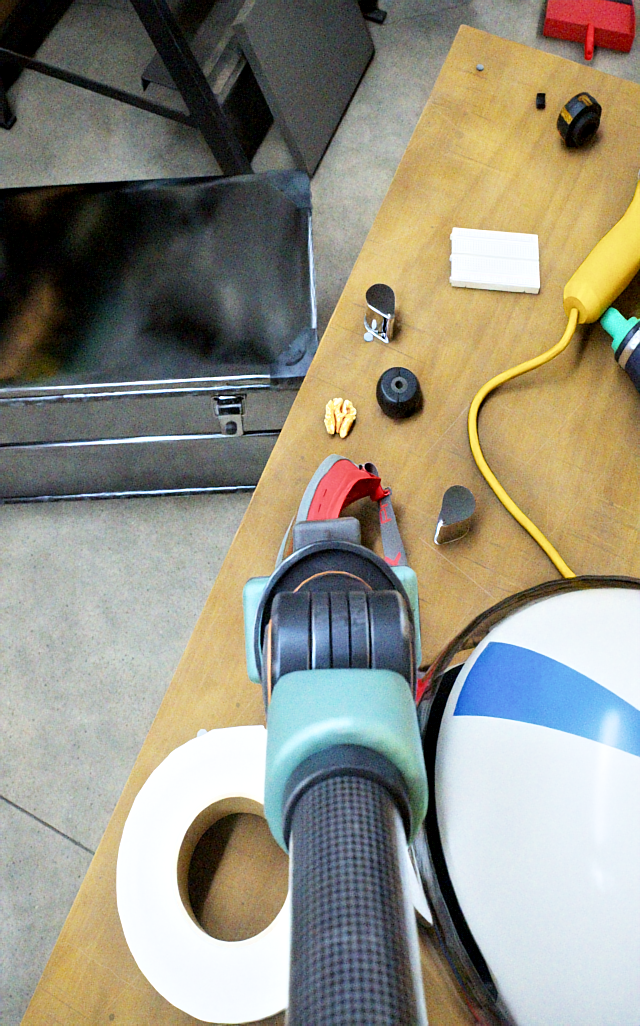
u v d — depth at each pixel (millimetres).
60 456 1605
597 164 848
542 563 675
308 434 727
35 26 2328
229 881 585
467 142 863
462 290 786
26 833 1470
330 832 206
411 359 756
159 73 1869
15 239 1553
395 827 214
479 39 926
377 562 348
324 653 265
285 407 1507
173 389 1434
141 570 1666
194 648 653
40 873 1443
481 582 670
